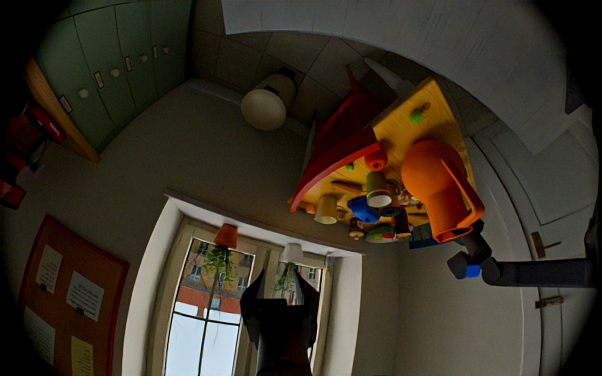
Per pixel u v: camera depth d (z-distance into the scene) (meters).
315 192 0.585
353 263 0.910
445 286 0.668
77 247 0.177
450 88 0.539
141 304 0.317
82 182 0.238
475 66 0.104
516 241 0.346
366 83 0.708
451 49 0.104
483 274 0.176
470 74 0.120
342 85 0.754
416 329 0.683
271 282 0.771
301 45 0.567
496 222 0.496
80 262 0.171
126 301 0.243
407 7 0.080
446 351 0.430
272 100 0.587
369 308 0.747
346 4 0.102
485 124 0.601
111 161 0.338
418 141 0.293
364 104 0.481
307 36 0.519
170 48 0.375
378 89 0.722
